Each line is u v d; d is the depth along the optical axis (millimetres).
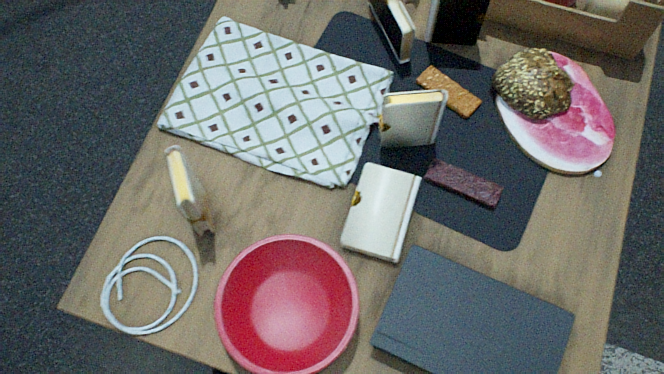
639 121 881
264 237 823
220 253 815
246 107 886
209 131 876
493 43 938
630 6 826
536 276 795
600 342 761
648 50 927
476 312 744
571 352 757
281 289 790
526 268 800
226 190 851
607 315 774
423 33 948
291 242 768
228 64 918
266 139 870
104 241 825
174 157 736
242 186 853
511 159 860
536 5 883
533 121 869
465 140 873
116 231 830
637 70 914
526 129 864
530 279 794
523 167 855
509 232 818
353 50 936
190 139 883
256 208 840
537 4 881
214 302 790
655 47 929
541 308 744
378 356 760
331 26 955
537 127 865
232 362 760
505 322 738
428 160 862
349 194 845
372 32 949
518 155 862
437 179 836
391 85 911
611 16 893
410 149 869
